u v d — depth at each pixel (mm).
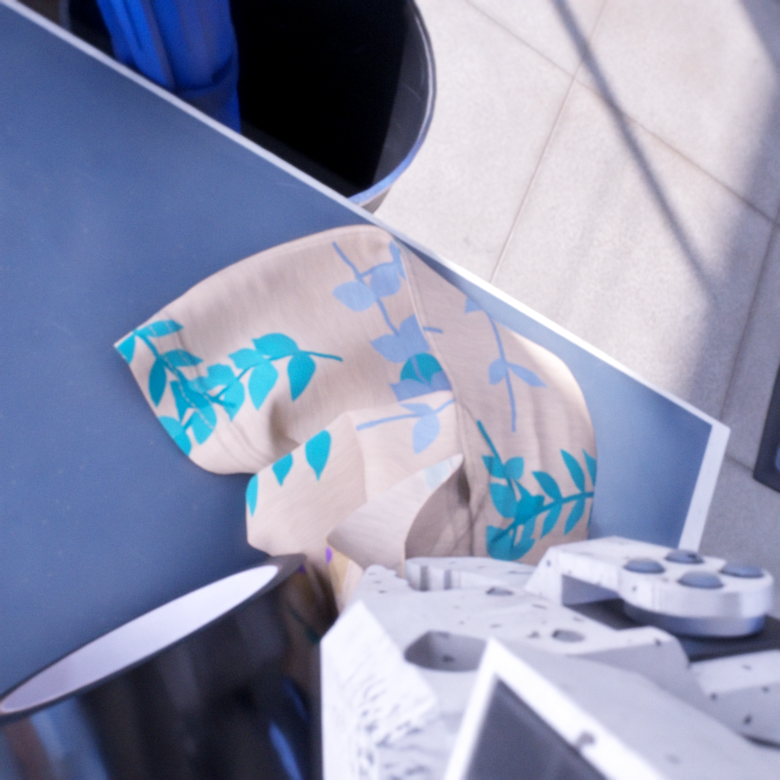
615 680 64
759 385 1098
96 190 242
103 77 248
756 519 1055
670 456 313
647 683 67
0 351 224
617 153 1064
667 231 1077
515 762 55
